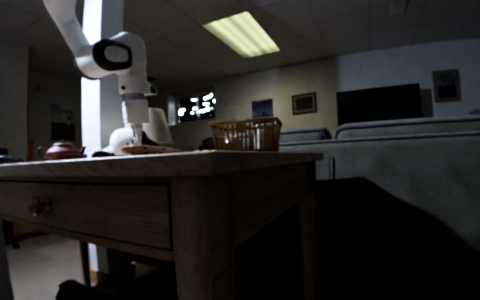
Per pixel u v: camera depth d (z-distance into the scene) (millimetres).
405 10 2624
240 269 1106
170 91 5556
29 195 483
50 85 4095
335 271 936
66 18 659
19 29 2553
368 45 3608
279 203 544
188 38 3268
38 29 2636
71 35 689
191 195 282
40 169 386
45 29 2664
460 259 754
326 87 4129
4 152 1960
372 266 882
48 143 4065
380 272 868
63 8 619
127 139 994
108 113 1530
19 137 2912
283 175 578
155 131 1465
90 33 1513
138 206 339
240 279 1110
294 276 999
